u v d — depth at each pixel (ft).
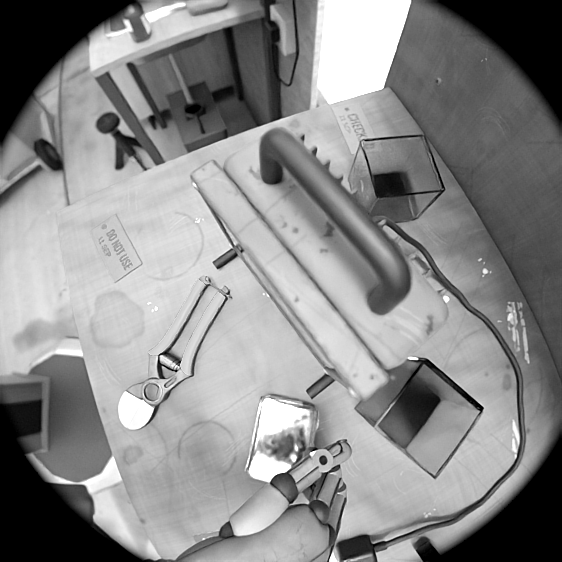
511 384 1.005
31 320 3.977
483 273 1.115
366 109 1.322
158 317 1.089
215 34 3.639
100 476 2.722
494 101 0.876
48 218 4.403
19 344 3.884
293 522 0.515
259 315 1.086
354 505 0.916
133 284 1.122
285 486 0.582
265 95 3.251
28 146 3.799
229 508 0.919
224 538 0.481
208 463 0.958
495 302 1.085
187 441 0.977
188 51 3.721
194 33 1.812
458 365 1.029
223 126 3.373
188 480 0.943
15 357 3.833
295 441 0.919
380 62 2.907
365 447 0.966
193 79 4.196
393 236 1.158
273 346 1.057
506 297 1.089
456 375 1.020
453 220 1.173
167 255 1.150
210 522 0.905
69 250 1.164
